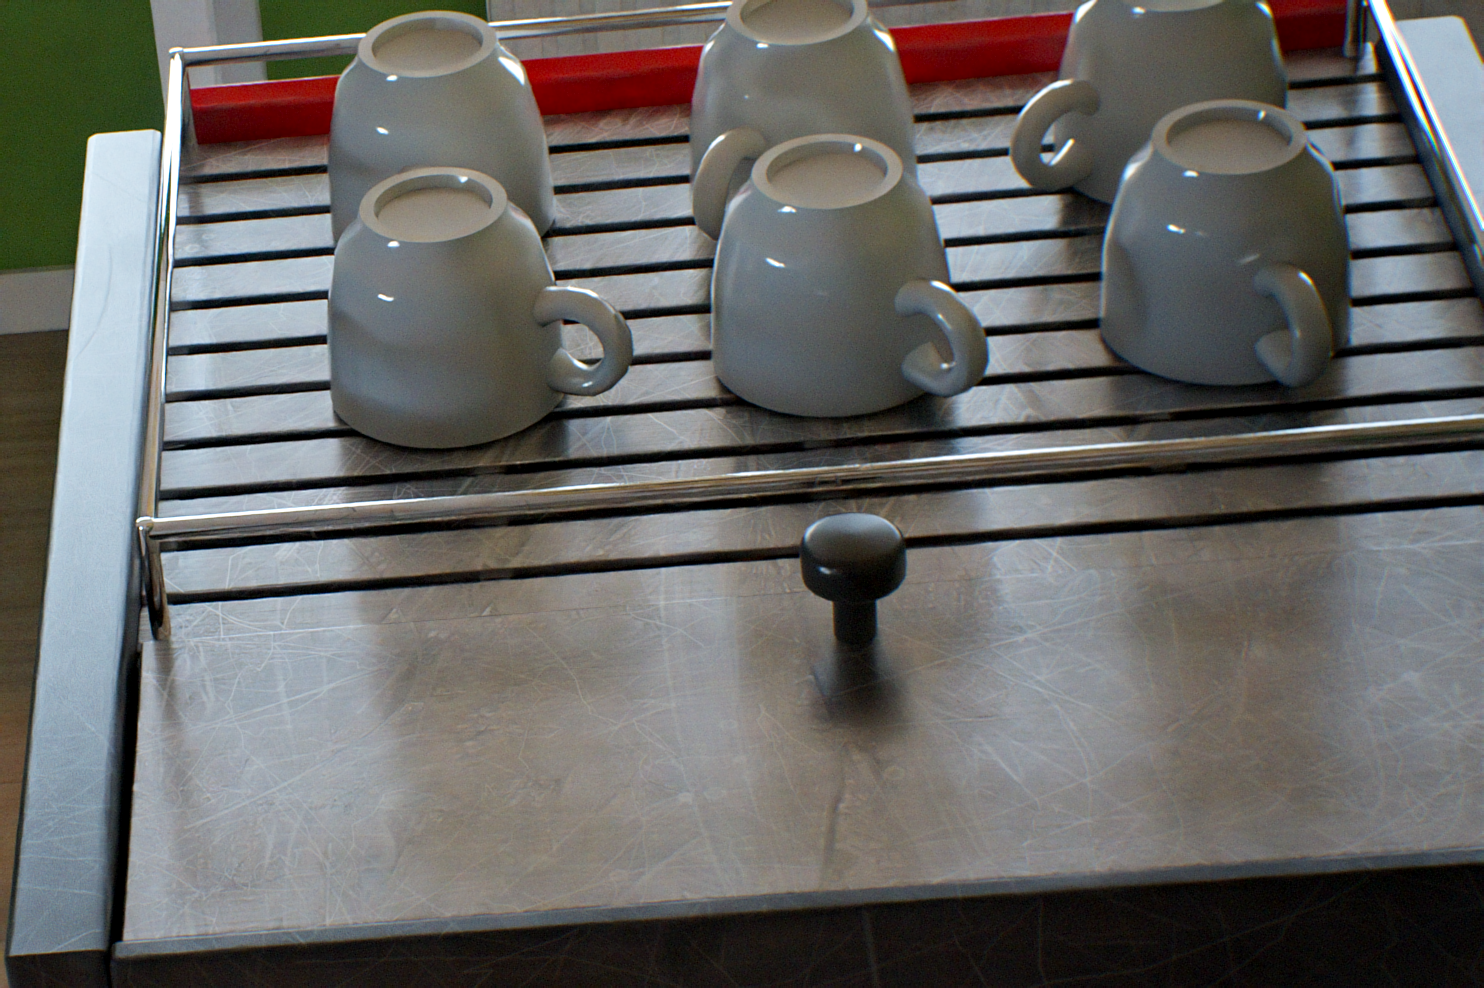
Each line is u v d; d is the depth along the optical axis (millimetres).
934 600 994
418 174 1087
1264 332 1057
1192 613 980
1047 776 936
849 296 1055
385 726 974
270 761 968
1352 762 930
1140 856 910
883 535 971
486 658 992
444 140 1131
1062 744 945
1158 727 946
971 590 996
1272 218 1047
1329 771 928
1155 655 968
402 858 934
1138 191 1062
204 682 996
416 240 1060
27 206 3741
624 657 987
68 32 3649
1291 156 1051
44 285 3771
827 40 1124
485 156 1135
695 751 955
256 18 3529
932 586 998
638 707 971
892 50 1138
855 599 967
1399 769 926
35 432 3662
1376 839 908
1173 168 1054
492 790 951
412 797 952
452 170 1087
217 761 970
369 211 1074
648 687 977
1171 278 1057
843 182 1068
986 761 942
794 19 1142
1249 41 1122
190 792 961
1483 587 977
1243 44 1121
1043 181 1136
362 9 3635
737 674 978
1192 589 987
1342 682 953
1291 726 942
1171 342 1064
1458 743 932
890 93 1135
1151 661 966
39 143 3707
